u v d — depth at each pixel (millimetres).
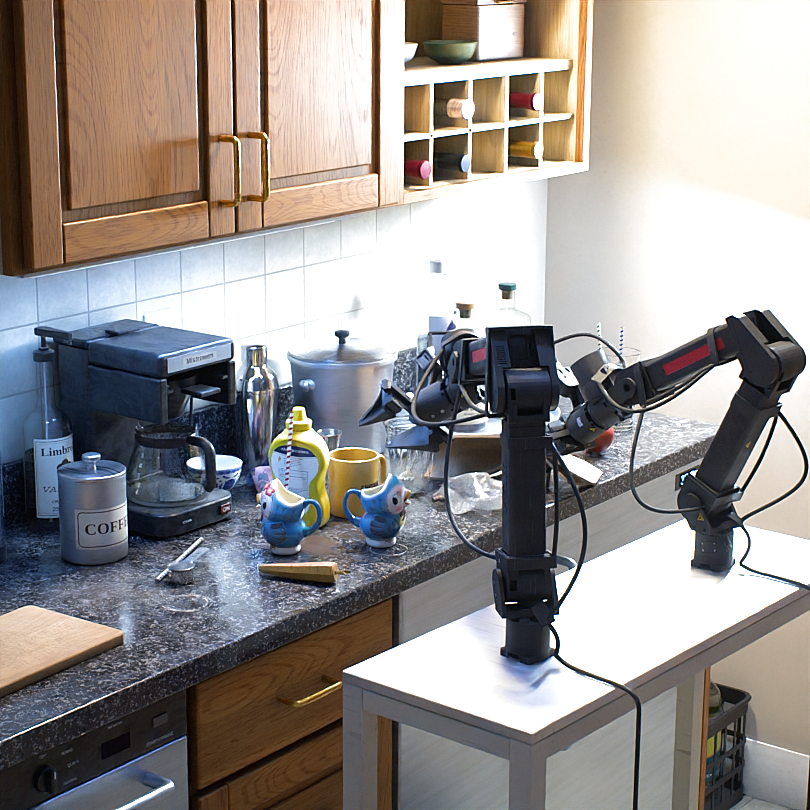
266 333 3406
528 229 4061
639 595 2794
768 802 4032
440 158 3311
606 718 2451
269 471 3116
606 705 2446
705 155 3846
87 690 2330
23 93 2458
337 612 2663
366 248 3602
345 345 3342
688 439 3482
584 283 4085
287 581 2720
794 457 3857
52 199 2523
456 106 3270
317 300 3508
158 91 2652
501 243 3986
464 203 3838
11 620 2519
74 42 2513
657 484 3429
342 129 2991
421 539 2909
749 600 2775
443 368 2821
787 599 2801
